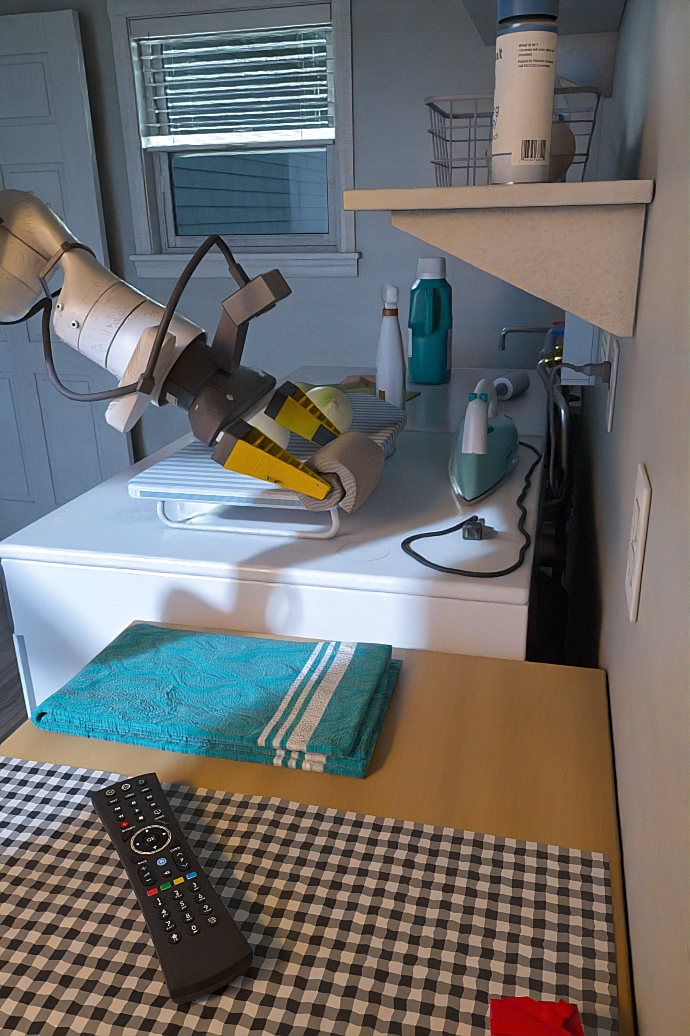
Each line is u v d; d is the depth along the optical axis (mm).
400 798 702
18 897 608
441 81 2633
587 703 832
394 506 1183
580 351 1676
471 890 605
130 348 642
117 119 2934
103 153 2990
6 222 639
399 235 2831
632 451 787
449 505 1182
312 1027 505
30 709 1166
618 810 694
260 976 541
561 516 1963
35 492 3435
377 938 566
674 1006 394
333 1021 508
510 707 828
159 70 2882
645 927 502
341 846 650
